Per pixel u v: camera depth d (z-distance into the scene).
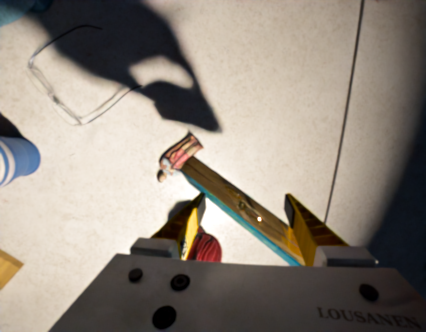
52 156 0.353
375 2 0.419
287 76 0.413
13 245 0.370
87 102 0.347
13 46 0.305
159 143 0.389
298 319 0.057
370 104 0.471
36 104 0.330
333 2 0.399
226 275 0.077
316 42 0.410
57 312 0.417
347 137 0.476
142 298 0.068
